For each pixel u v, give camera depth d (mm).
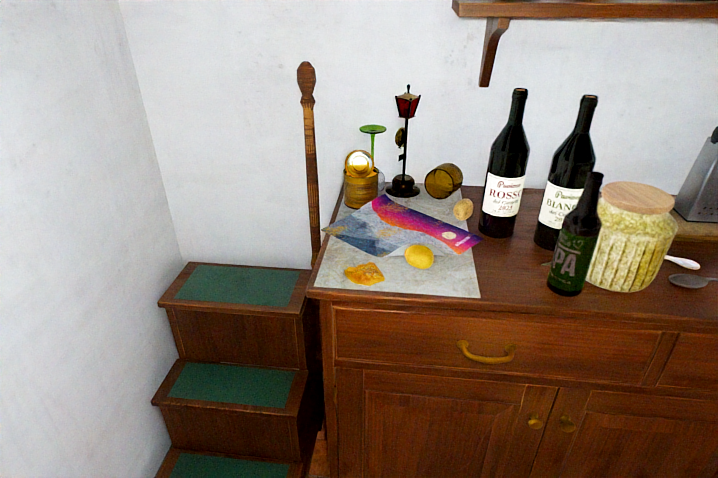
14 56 795
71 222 954
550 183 863
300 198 1277
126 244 1148
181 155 1252
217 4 1040
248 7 1035
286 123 1168
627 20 959
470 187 1181
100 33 1008
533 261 884
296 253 1378
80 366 1007
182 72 1132
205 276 1287
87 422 1042
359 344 889
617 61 1002
